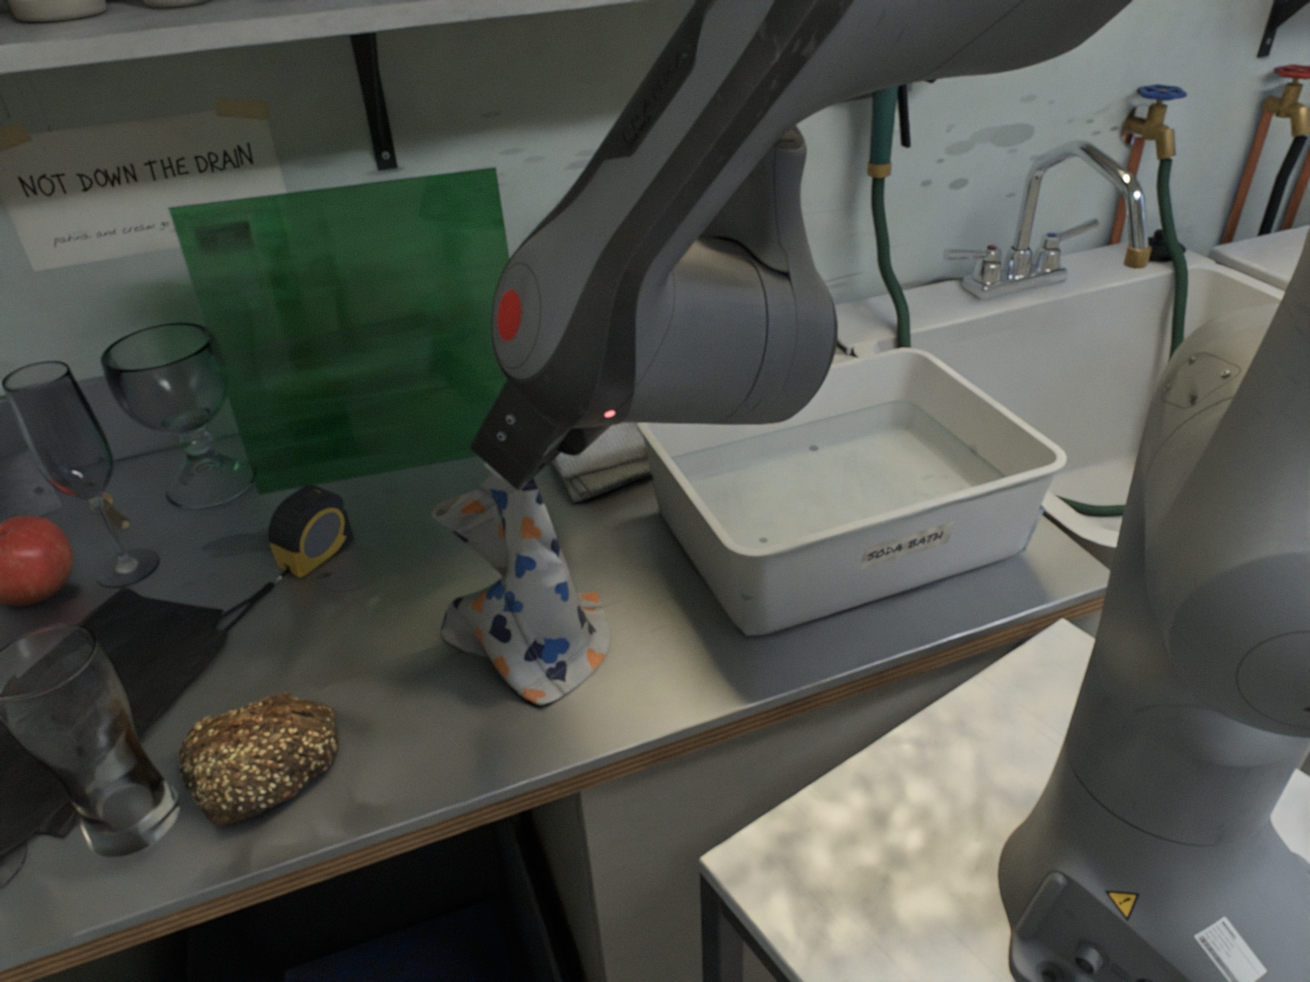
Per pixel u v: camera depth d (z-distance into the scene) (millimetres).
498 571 834
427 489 1035
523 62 1052
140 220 997
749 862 673
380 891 1517
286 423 1013
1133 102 1386
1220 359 460
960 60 353
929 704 938
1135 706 495
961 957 613
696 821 899
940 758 738
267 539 975
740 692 783
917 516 802
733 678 795
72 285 1007
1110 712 510
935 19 337
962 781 720
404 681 808
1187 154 1477
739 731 786
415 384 1030
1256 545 355
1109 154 1421
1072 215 1458
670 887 944
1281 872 540
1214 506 379
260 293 948
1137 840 528
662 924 976
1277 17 1389
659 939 989
